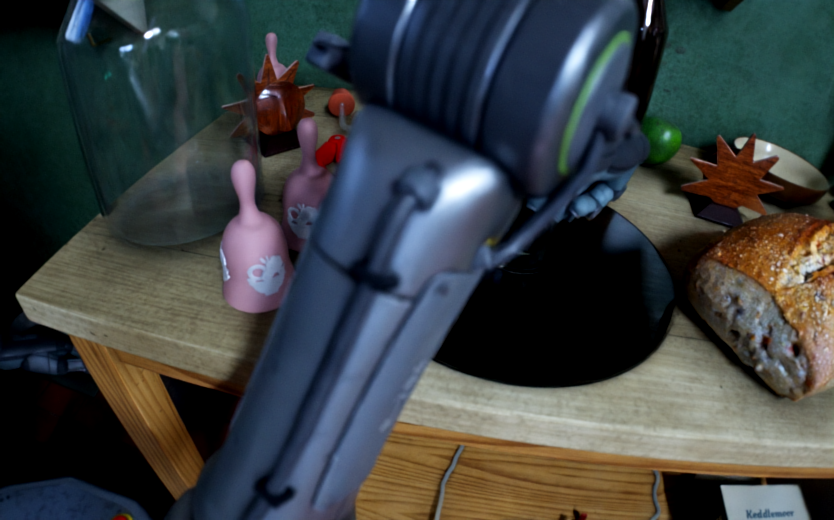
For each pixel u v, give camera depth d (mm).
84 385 1127
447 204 132
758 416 301
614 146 238
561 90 112
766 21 560
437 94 131
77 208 1041
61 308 335
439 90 130
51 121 890
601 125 136
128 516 661
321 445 157
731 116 662
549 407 306
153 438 491
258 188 494
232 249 328
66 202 1036
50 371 588
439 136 138
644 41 627
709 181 509
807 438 284
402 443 947
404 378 163
